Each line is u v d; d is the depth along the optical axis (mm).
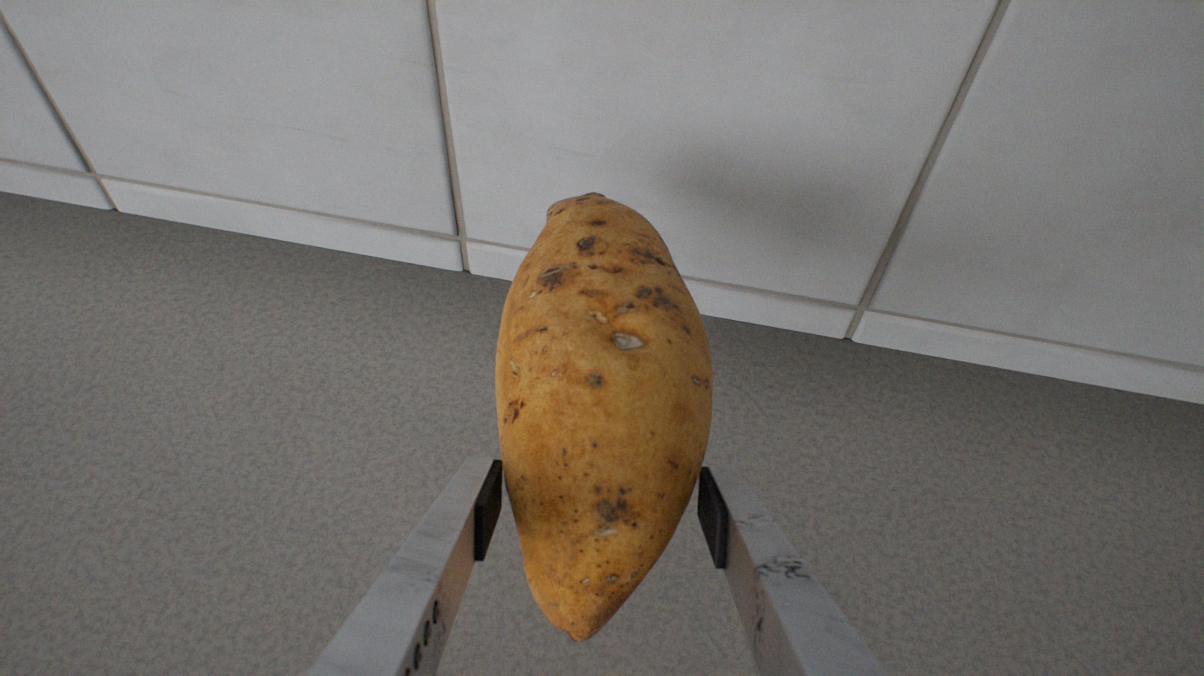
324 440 281
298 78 265
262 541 258
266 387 292
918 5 208
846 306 305
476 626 246
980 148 238
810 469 283
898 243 274
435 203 300
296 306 314
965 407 301
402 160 286
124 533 258
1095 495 282
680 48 231
